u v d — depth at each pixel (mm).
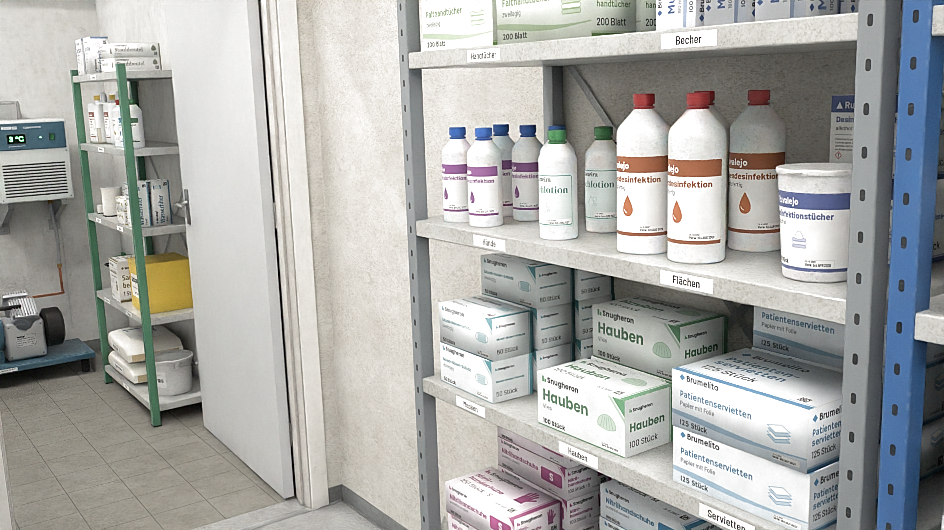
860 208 1104
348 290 3160
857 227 1110
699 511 1387
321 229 3225
